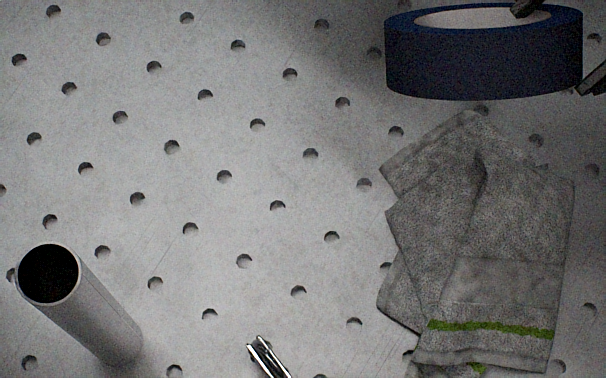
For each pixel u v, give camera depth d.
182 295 0.968
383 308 0.953
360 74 1.016
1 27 1.035
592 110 1.002
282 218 0.983
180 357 0.955
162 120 1.009
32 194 0.994
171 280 0.972
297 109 1.009
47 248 0.733
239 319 0.962
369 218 0.982
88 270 0.746
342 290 0.966
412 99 1.009
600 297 0.960
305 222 0.982
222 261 0.975
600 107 1.003
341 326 0.958
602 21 1.024
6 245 0.983
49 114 1.012
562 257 0.943
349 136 1.001
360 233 0.979
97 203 0.990
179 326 0.961
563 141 0.996
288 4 1.034
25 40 1.031
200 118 1.008
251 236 0.980
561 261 0.942
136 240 0.981
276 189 0.990
